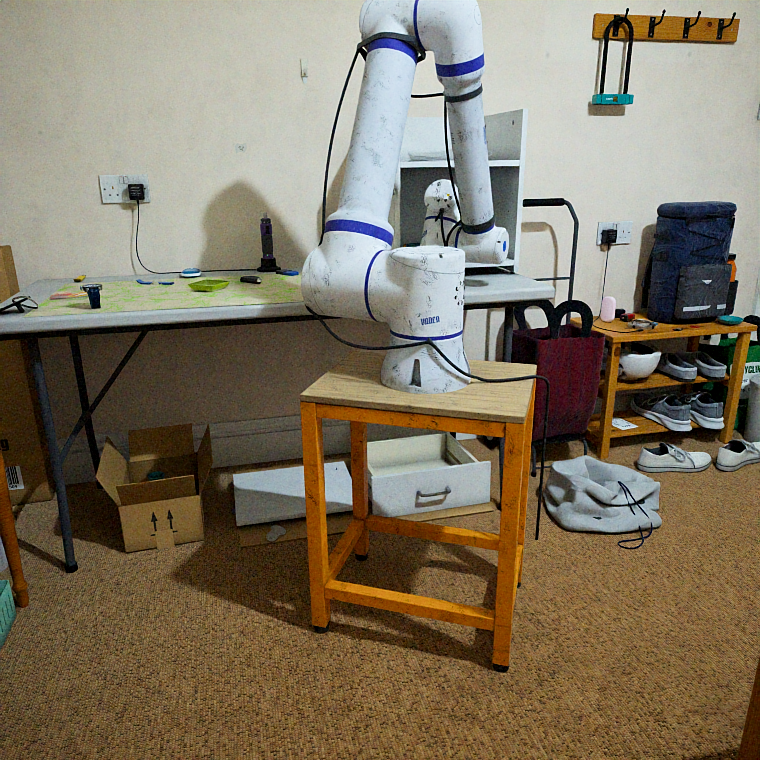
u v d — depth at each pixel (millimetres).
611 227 2449
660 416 2493
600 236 2450
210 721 1286
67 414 2199
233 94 2011
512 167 1935
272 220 2157
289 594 1661
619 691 1346
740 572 1728
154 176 2031
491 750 1215
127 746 1234
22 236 1997
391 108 1403
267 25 1973
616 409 2704
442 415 1248
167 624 1559
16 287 1982
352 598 1459
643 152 2394
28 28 1836
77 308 1592
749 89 2414
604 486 1997
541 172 2325
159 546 1863
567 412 2233
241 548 1861
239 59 1984
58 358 2135
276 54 2004
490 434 1232
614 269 2519
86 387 2185
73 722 1289
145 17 1893
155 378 2231
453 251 1302
